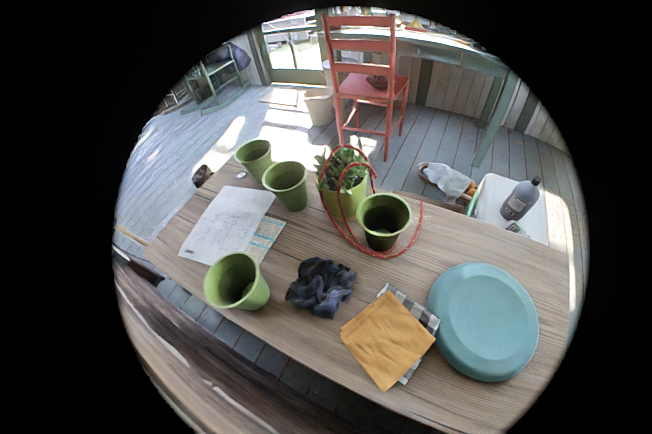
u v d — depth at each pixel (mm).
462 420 340
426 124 1748
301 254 535
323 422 569
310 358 415
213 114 2158
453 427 336
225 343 900
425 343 395
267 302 478
